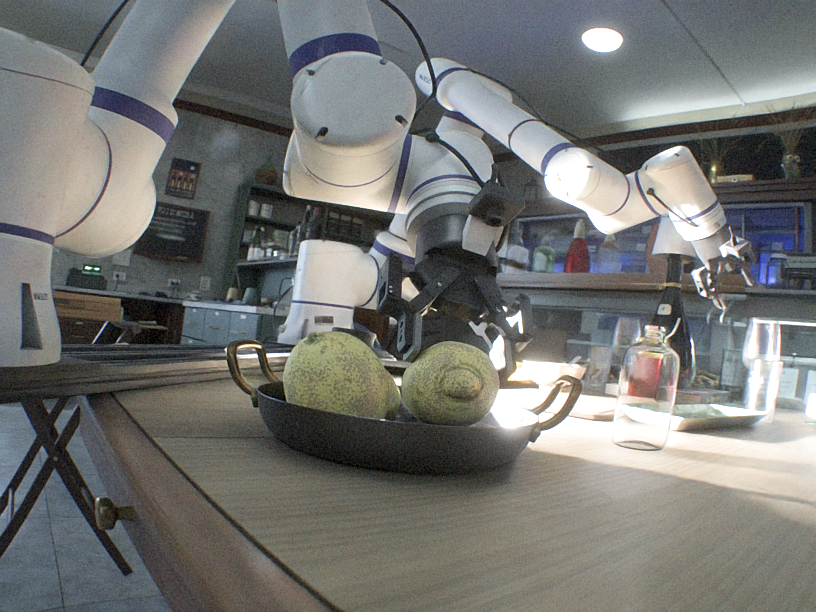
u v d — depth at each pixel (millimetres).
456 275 457
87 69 3956
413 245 539
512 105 1003
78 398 493
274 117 5257
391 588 177
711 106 3706
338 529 232
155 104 529
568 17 3066
